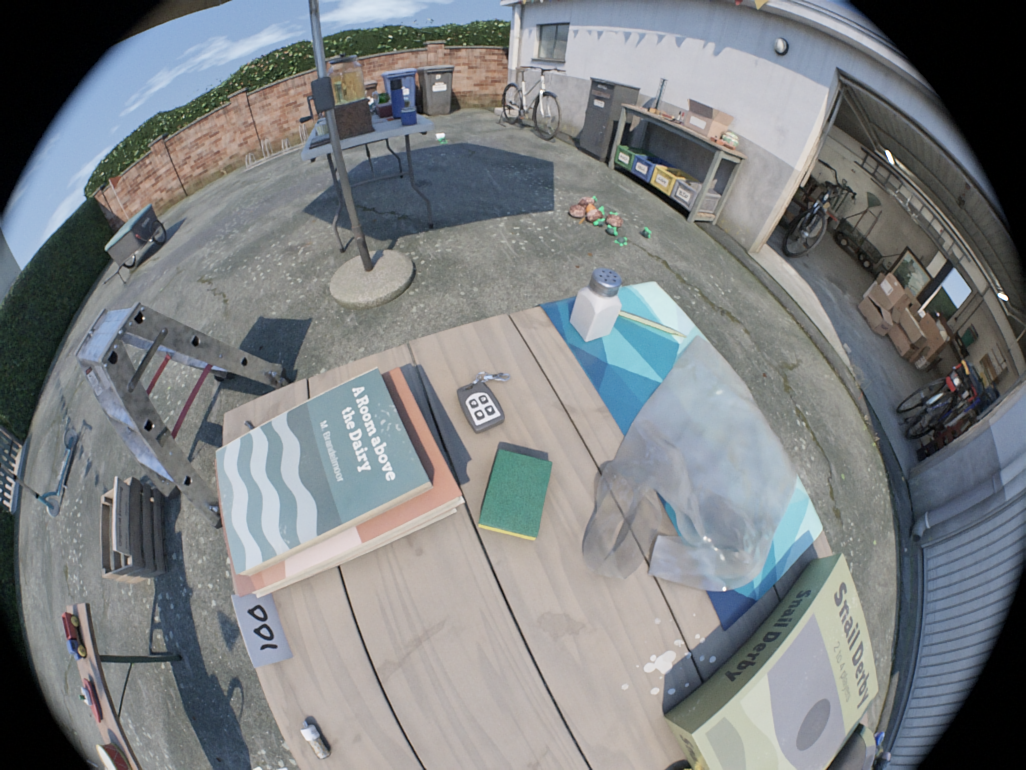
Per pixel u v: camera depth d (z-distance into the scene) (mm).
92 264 1987
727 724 156
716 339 1503
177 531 864
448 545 296
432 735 202
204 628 705
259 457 236
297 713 191
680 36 1217
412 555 289
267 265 1686
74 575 525
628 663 242
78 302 1816
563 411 373
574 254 1761
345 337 1368
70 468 825
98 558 661
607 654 248
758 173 1629
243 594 193
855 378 1529
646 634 256
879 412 1394
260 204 2288
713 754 140
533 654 249
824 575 225
